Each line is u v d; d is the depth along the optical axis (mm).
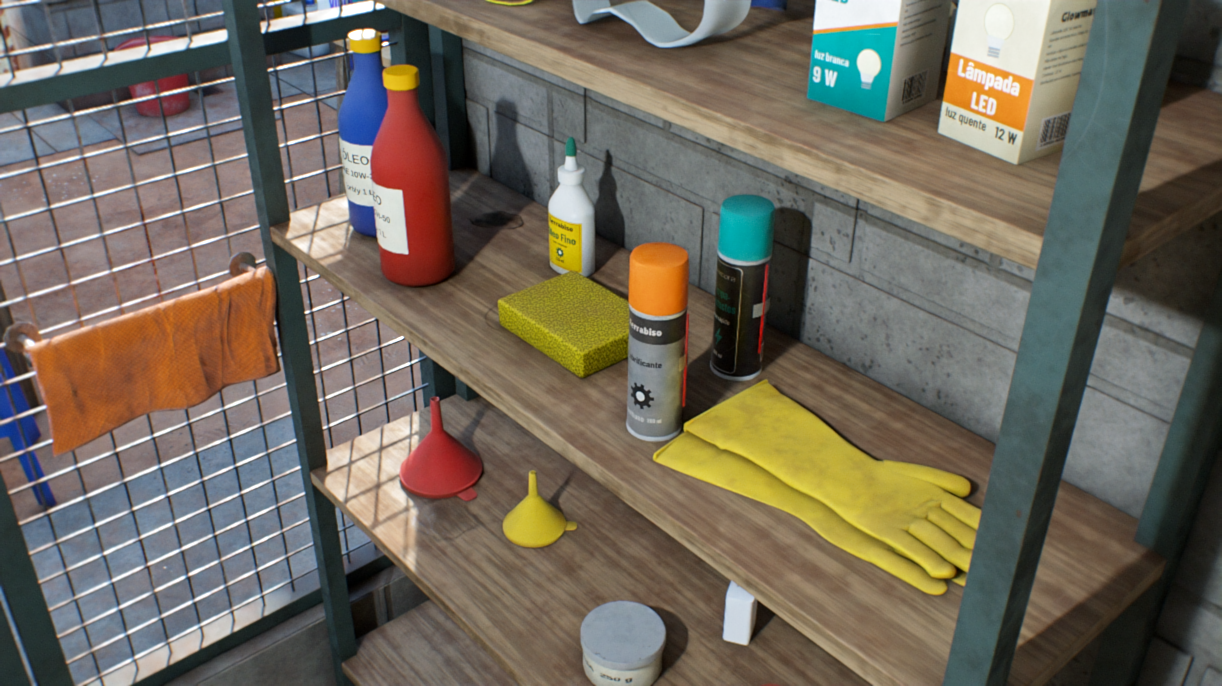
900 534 921
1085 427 978
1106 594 888
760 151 737
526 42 887
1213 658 963
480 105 1520
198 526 2604
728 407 1069
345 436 2910
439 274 1286
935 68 763
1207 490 911
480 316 1239
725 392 1119
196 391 1438
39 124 1286
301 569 2488
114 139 4572
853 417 1085
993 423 1051
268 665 1787
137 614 2372
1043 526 694
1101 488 986
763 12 954
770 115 752
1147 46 526
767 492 987
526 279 1310
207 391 1453
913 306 1077
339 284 1318
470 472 1594
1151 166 684
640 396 1031
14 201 4078
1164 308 886
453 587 1427
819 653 1339
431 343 1193
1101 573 908
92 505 2664
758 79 812
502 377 1139
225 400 3041
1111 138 554
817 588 891
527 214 1455
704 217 1261
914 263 1057
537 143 1449
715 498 983
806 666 1322
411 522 1530
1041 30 644
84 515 2634
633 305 991
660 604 1404
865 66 737
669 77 814
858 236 1101
